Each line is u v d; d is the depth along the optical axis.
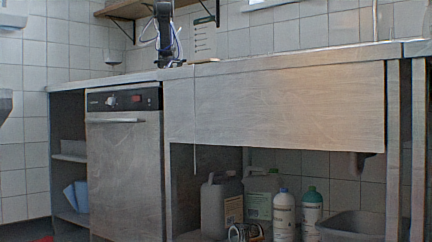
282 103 1.312
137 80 1.796
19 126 2.300
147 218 1.807
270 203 1.828
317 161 1.916
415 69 1.061
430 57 1.144
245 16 2.165
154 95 1.738
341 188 1.839
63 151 2.433
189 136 1.597
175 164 1.726
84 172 2.610
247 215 1.874
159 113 1.731
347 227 1.586
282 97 1.311
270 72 1.338
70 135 2.532
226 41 2.259
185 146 1.846
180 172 1.824
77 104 2.568
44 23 2.405
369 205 1.753
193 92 1.533
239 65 1.414
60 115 2.478
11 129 2.263
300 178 1.979
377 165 1.726
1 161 2.219
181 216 1.830
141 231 1.840
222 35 2.276
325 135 1.216
